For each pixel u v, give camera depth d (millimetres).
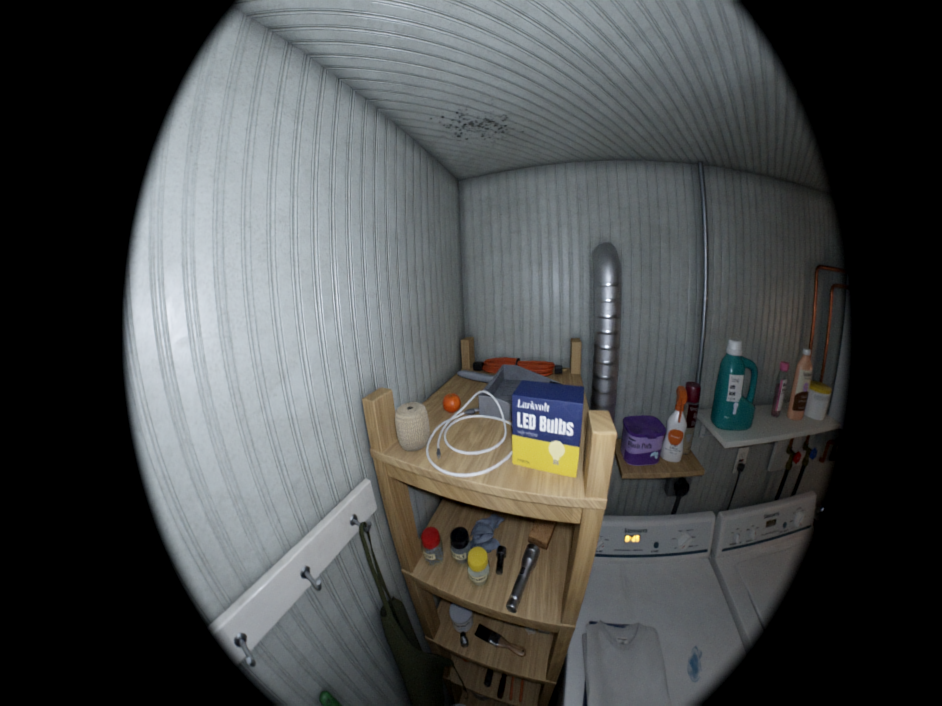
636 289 755
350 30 234
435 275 752
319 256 343
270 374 259
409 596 535
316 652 231
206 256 165
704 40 201
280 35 185
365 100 397
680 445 633
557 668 403
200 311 162
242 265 214
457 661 689
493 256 914
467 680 615
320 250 344
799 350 503
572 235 805
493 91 437
